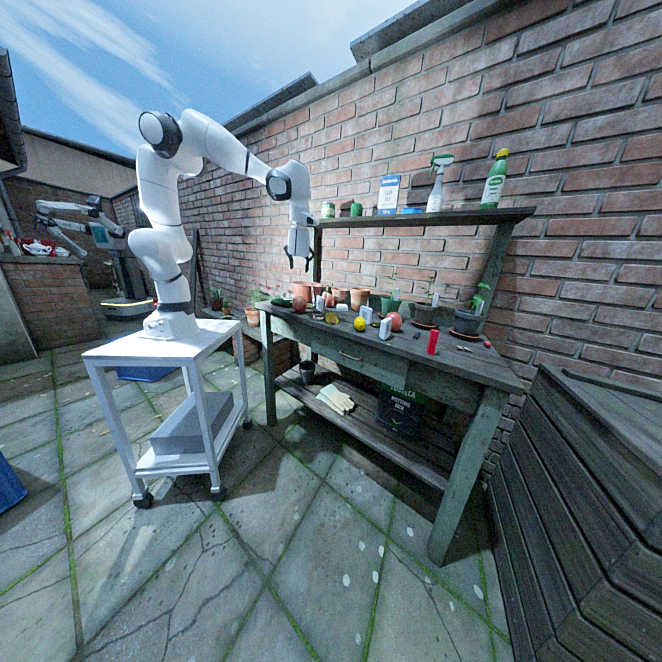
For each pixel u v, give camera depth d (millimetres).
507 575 672
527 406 767
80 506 817
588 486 461
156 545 732
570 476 514
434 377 621
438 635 606
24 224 3582
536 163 719
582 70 621
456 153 841
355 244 1203
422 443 916
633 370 697
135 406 1348
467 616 645
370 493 969
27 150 3841
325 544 777
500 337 892
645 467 363
